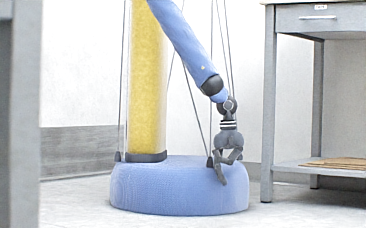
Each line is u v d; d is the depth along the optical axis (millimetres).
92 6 3401
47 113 3161
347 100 3118
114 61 3566
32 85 543
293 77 3278
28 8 535
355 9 2476
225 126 2341
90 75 3410
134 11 2483
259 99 3386
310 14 2583
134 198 2408
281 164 2746
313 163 2697
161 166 2406
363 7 2457
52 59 3176
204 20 3572
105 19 3491
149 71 2476
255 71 3399
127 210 2437
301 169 2618
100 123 3488
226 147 2359
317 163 2687
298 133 3264
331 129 3165
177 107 3673
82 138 3373
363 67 3071
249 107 3419
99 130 3481
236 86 3462
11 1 520
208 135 3560
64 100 3256
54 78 3192
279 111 3323
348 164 2621
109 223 2192
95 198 2713
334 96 3155
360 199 2828
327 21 2542
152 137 2489
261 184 2708
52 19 3164
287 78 3297
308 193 3002
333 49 3157
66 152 3278
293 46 3277
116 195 2490
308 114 3233
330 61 3166
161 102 2544
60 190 2899
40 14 547
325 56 3181
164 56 2575
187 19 3634
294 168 2636
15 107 528
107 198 2725
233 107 2337
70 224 2148
